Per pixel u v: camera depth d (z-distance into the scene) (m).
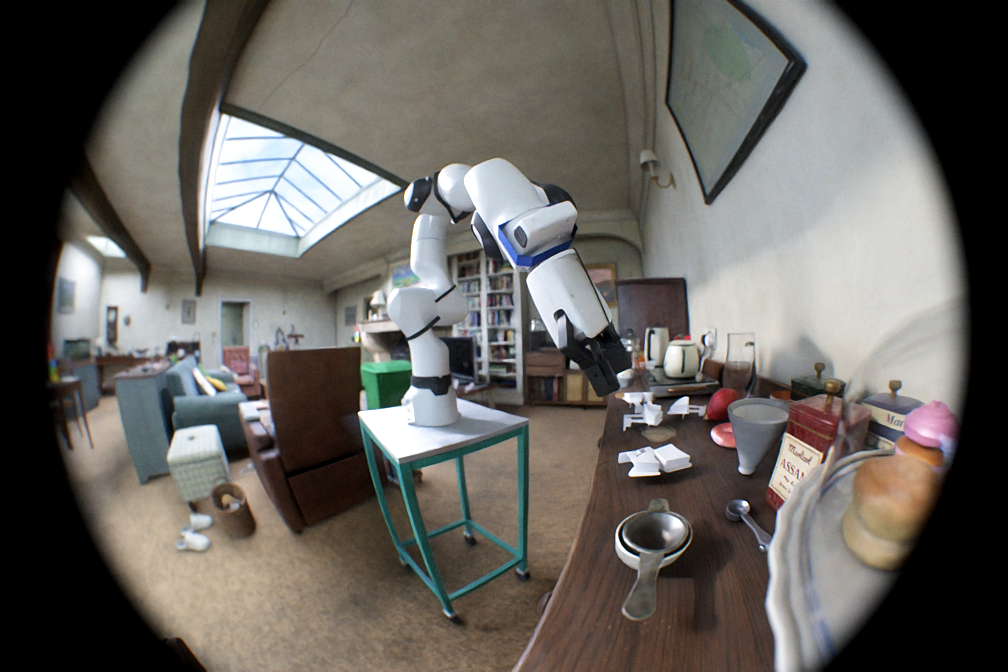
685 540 0.121
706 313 0.952
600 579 0.126
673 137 0.820
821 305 0.190
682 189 0.978
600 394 0.291
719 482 0.207
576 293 0.286
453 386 3.030
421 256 0.696
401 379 2.350
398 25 0.479
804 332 0.252
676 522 0.144
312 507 0.827
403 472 0.463
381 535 0.941
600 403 3.243
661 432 0.428
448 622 0.448
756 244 0.427
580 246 3.817
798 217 0.214
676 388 0.606
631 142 1.565
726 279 0.687
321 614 0.286
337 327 6.543
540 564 0.821
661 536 0.146
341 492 1.041
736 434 0.212
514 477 1.749
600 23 0.499
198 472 0.440
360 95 0.943
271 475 0.671
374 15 0.358
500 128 1.594
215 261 2.433
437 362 0.698
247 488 0.817
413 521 0.458
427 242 0.699
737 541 0.100
